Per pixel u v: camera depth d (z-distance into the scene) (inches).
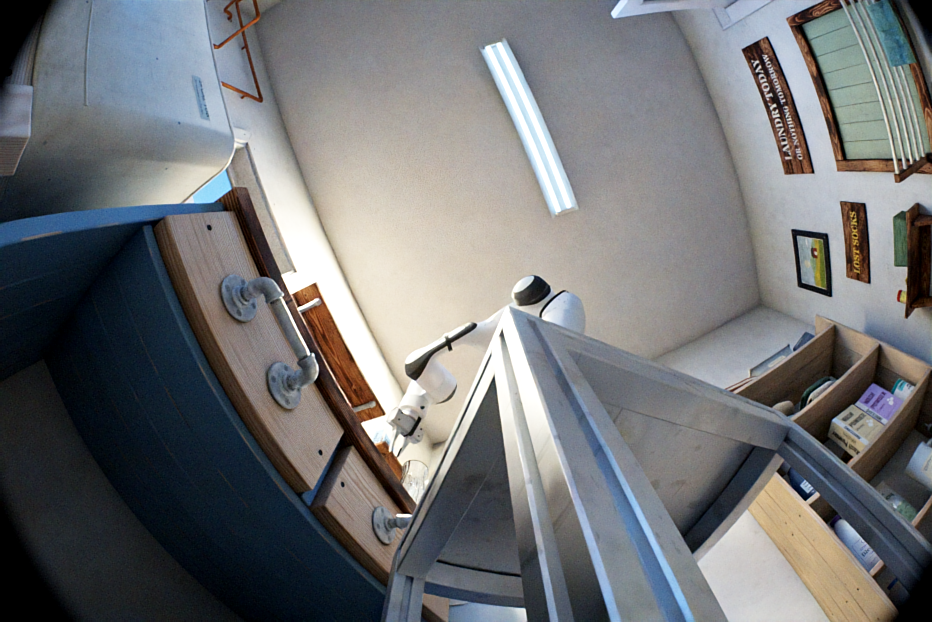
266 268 17.66
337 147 77.82
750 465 13.21
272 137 67.63
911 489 17.73
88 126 6.23
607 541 2.94
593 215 83.20
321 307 52.90
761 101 57.21
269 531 14.80
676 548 2.99
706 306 89.68
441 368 40.60
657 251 85.58
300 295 52.35
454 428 12.89
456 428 12.62
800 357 47.82
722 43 58.23
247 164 56.08
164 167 12.01
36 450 9.06
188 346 11.90
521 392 7.05
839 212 47.50
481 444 11.05
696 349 87.31
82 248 7.82
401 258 85.17
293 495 14.34
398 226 83.21
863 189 38.34
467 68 73.65
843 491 7.46
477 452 11.13
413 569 12.97
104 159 7.97
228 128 15.52
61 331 11.75
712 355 81.15
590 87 74.94
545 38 71.52
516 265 86.08
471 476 11.41
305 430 16.39
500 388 8.77
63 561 6.58
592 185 81.33
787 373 48.52
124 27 6.78
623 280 87.41
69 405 13.17
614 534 3.07
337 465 18.40
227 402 12.99
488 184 81.11
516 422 6.70
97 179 8.52
